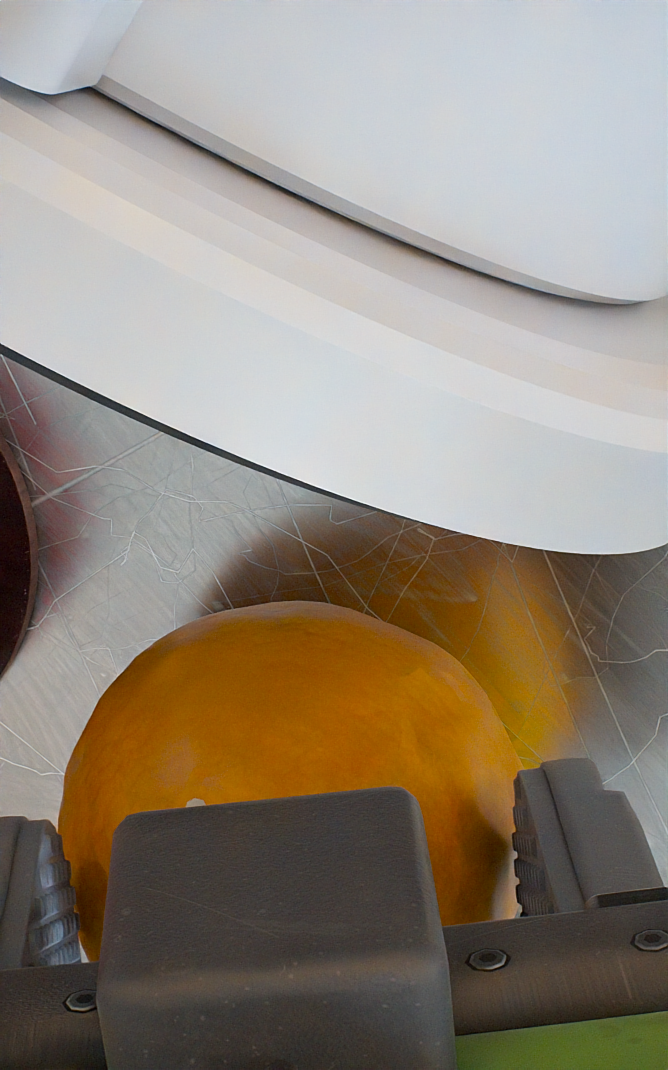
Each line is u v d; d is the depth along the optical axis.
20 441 0.346
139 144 0.174
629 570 0.331
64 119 0.169
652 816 0.341
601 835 0.263
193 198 0.171
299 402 0.175
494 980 0.222
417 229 0.189
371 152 0.184
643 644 0.334
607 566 0.332
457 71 0.182
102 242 0.166
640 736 0.338
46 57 0.164
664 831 0.341
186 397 0.173
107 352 0.170
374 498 0.183
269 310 0.171
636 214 0.204
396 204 0.187
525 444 0.188
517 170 0.190
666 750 0.337
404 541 0.337
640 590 0.332
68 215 0.165
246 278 0.170
